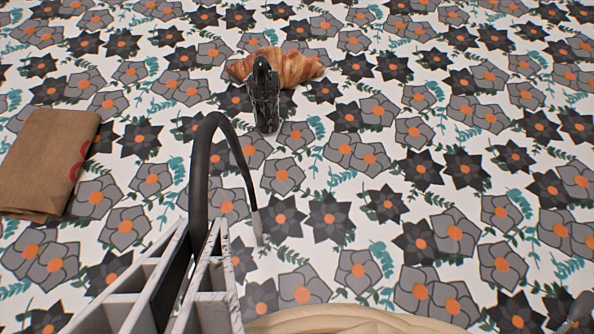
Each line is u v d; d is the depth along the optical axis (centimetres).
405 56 50.7
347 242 36.6
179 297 33.5
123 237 36.3
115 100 45.4
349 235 37.0
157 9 54.7
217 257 9.9
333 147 42.5
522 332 32.6
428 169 41.2
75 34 51.5
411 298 33.9
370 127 44.1
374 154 42.1
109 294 8.5
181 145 42.2
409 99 46.6
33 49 49.8
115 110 44.6
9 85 46.3
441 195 39.5
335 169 40.9
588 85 48.6
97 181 39.5
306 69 46.0
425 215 38.3
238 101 45.8
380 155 42.1
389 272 35.1
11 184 36.7
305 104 45.8
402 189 39.8
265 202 38.6
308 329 14.0
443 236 37.1
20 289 33.5
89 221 37.1
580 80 49.0
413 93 47.1
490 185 40.3
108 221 37.2
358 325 13.7
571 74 49.6
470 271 35.3
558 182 40.7
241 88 46.9
